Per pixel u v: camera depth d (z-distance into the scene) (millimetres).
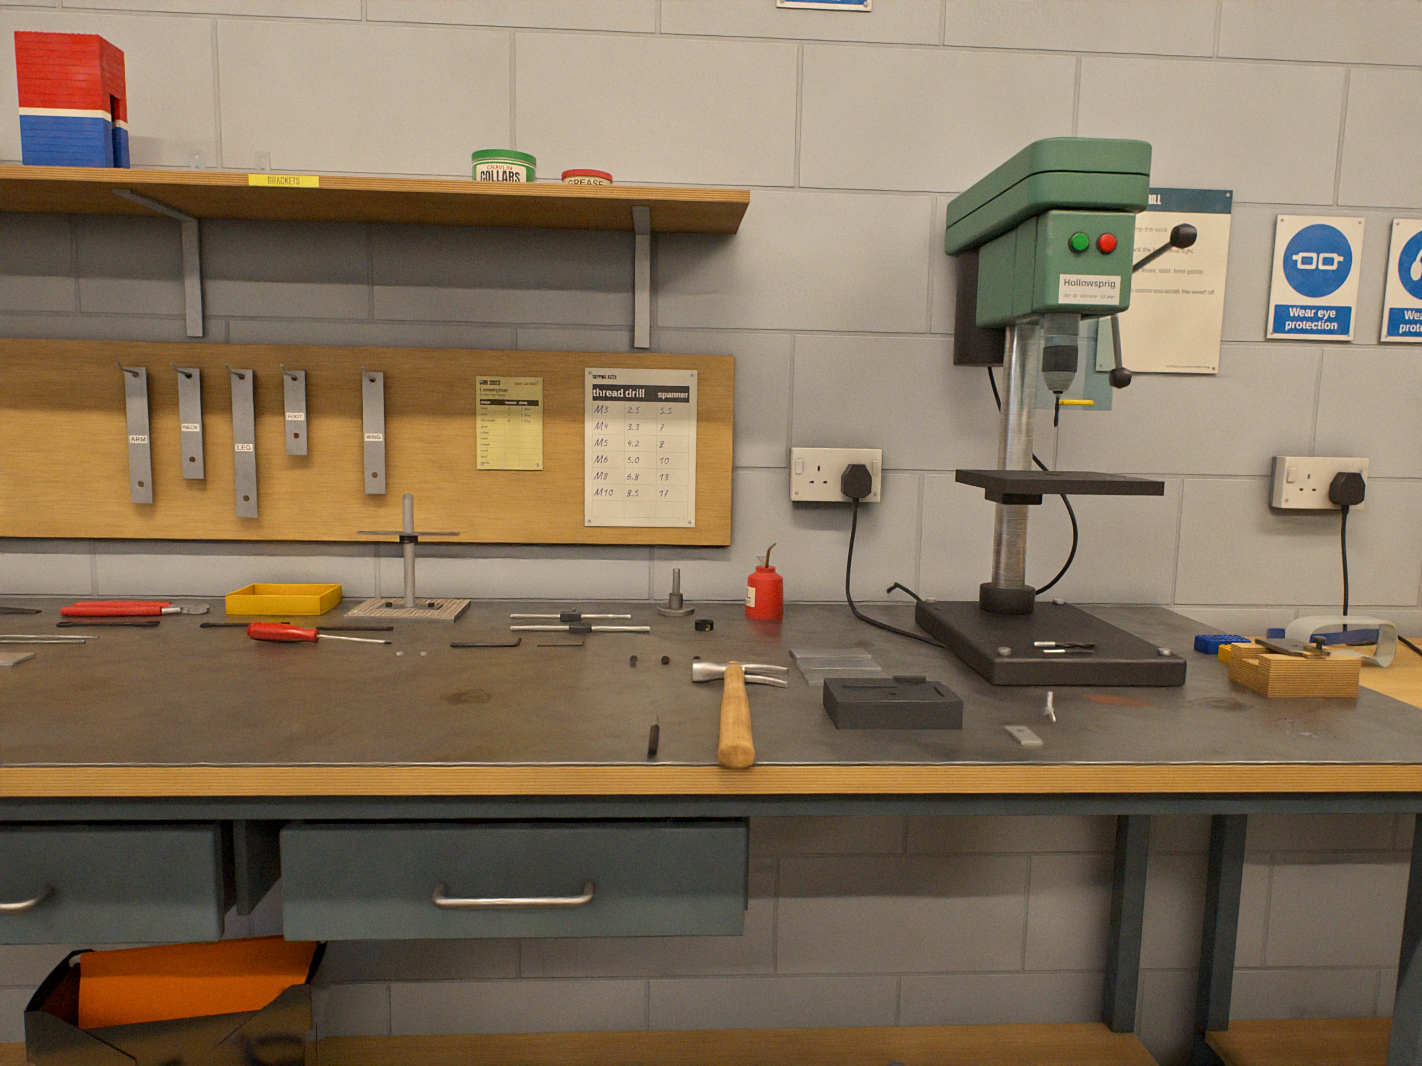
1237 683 1190
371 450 1531
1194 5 1554
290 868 911
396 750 900
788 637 1387
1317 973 1783
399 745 914
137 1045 1306
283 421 1534
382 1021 1690
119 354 1507
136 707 1012
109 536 1540
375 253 1529
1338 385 1646
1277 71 1575
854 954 1725
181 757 872
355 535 1562
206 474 1537
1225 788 918
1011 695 1119
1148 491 1186
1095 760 911
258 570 1580
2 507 1525
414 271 1536
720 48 1520
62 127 1339
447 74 1502
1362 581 1693
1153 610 1639
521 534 1578
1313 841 1749
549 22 1501
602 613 1526
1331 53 1576
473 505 1567
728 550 1621
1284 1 1561
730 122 1535
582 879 929
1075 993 1760
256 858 983
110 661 1188
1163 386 1629
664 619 1491
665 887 935
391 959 1676
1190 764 913
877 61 1537
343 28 1485
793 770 891
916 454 1619
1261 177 1595
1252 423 1646
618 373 1552
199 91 1485
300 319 1535
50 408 1511
